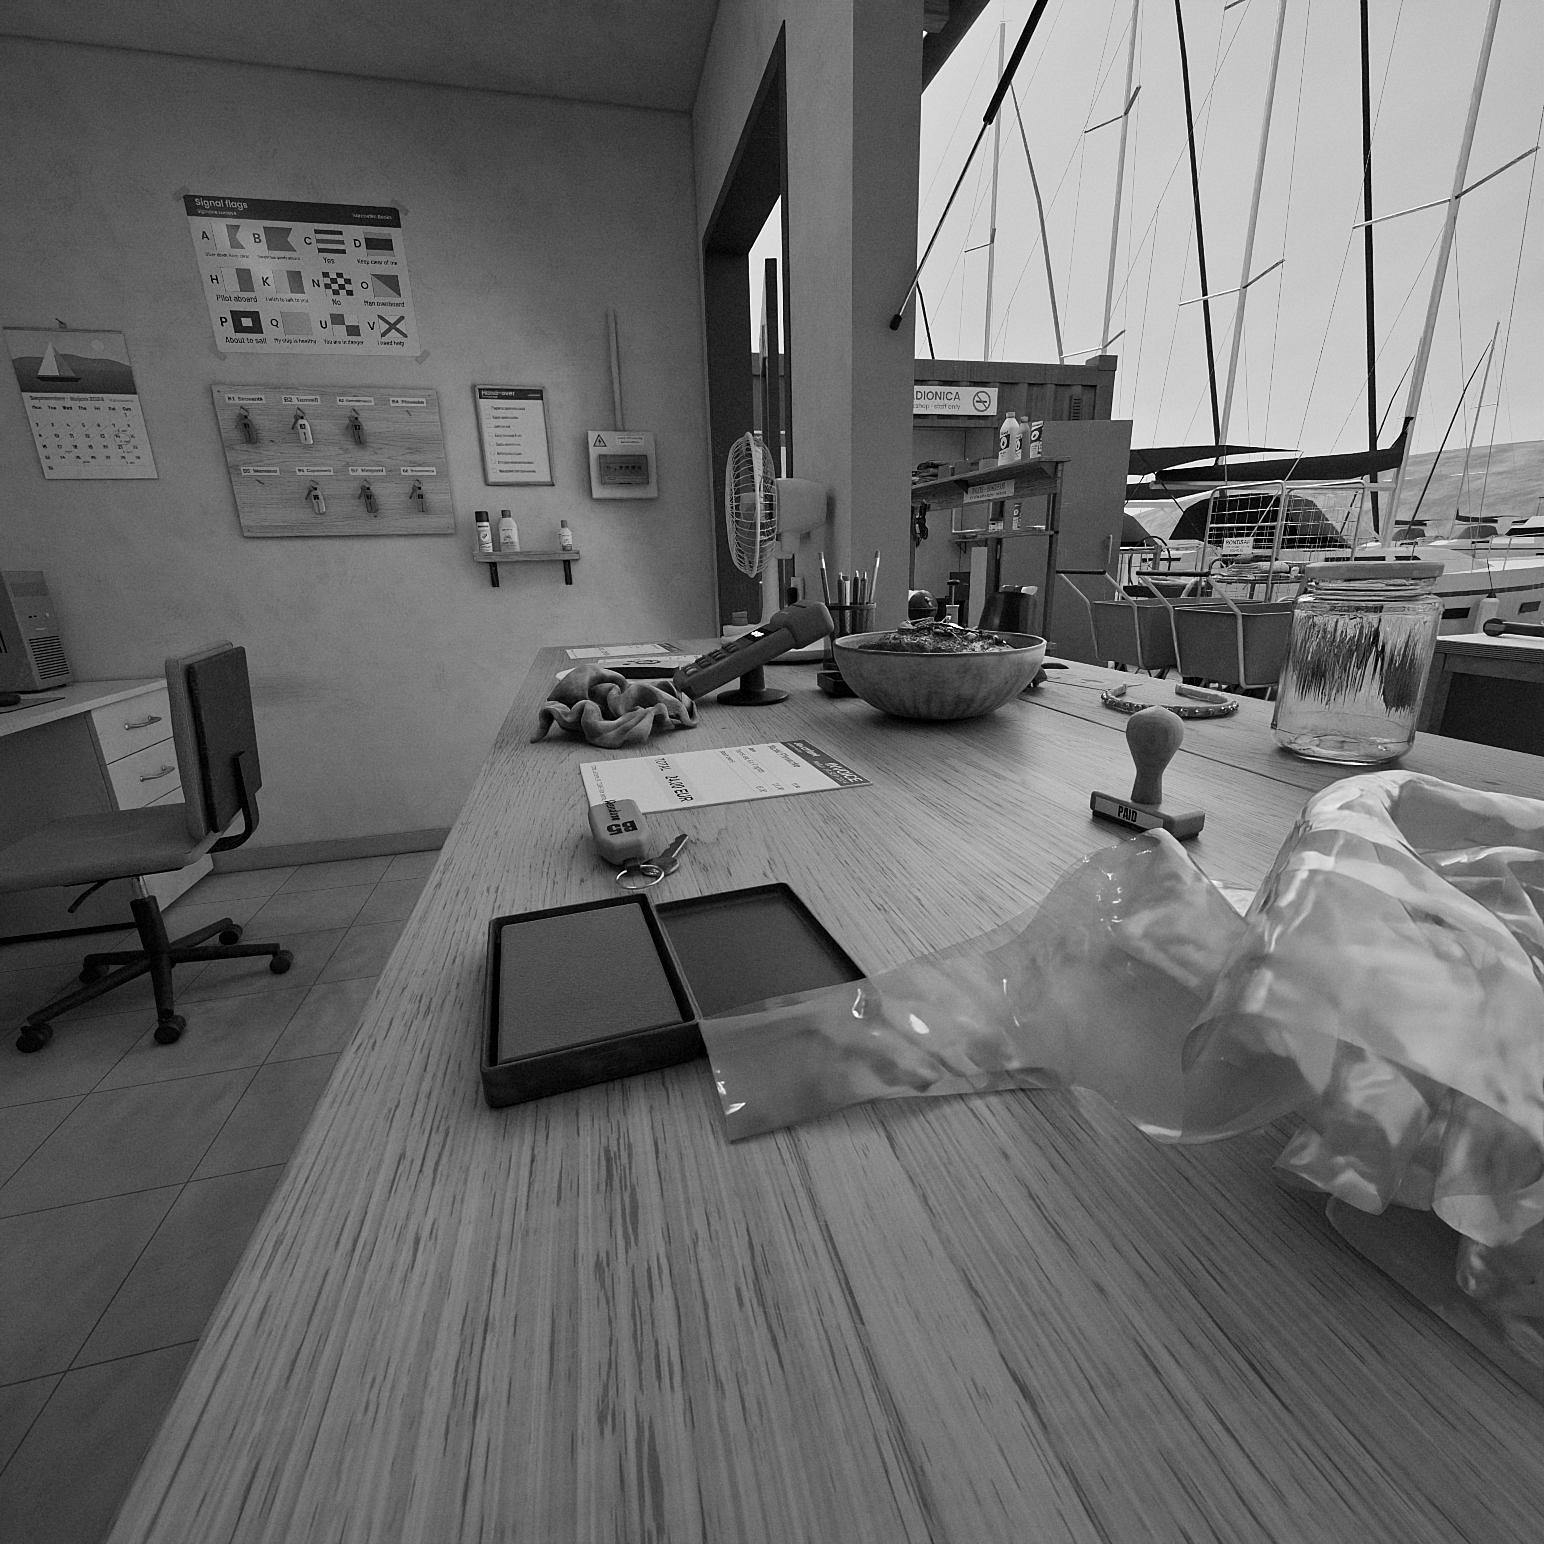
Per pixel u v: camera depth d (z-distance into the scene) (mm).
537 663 1278
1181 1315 166
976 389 5724
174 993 1915
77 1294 1120
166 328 2228
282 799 2662
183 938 1972
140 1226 1234
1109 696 808
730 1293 174
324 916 2317
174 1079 1590
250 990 1919
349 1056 263
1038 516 5970
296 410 2325
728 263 2422
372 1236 192
